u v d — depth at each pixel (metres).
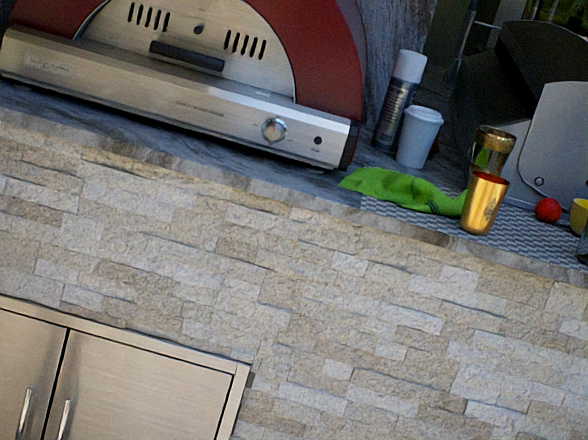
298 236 2.517
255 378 2.620
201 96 2.583
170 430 2.648
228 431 2.638
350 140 2.583
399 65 2.944
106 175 2.513
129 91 2.591
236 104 2.582
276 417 2.638
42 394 2.647
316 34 2.612
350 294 2.552
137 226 2.542
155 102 2.593
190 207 2.519
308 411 2.620
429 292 2.540
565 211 2.836
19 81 2.650
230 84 2.662
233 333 2.596
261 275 2.546
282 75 2.689
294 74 2.638
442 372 2.579
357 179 2.652
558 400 2.577
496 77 3.365
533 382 2.570
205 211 2.519
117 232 2.547
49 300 2.596
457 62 4.151
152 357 2.606
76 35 2.651
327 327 2.572
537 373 2.568
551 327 2.538
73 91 2.603
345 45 2.614
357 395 2.605
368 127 3.209
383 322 2.562
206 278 2.562
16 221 2.552
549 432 2.600
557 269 2.472
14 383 2.645
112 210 2.537
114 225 2.547
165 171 2.507
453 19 6.255
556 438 2.600
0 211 2.553
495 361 2.562
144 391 2.628
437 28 6.272
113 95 2.596
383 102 2.996
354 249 2.529
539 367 2.566
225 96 2.585
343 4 2.726
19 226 2.554
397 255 2.521
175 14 2.667
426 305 2.547
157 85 2.583
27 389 2.596
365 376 2.588
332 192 2.527
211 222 2.530
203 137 2.662
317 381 2.611
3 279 2.593
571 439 2.604
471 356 2.559
